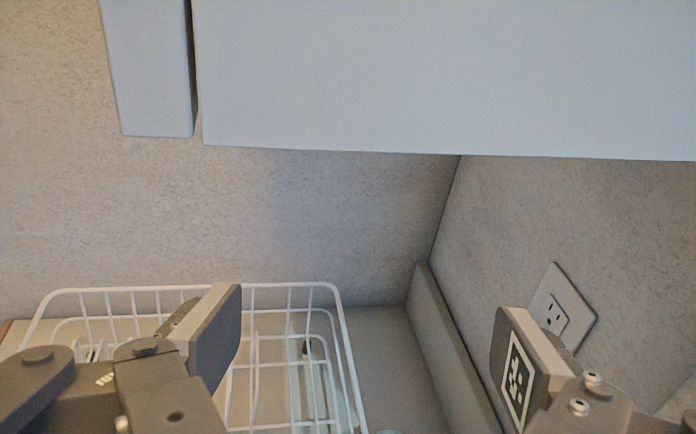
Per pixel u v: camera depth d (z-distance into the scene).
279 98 0.118
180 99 0.116
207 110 0.117
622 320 0.362
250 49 0.110
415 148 0.133
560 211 0.434
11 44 0.475
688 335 0.310
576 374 0.108
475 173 0.594
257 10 0.105
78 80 0.503
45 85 0.502
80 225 0.611
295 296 0.751
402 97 0.123
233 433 0.586
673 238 0.320
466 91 0.125
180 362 0.094
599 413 0.086
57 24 0.469
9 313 0.681
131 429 0.068
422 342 0.716
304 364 0.679
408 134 0.130
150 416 0.070
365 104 0.123
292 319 0.744
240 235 0.660
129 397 0.074
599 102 0.134
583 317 0.397
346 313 0.768
